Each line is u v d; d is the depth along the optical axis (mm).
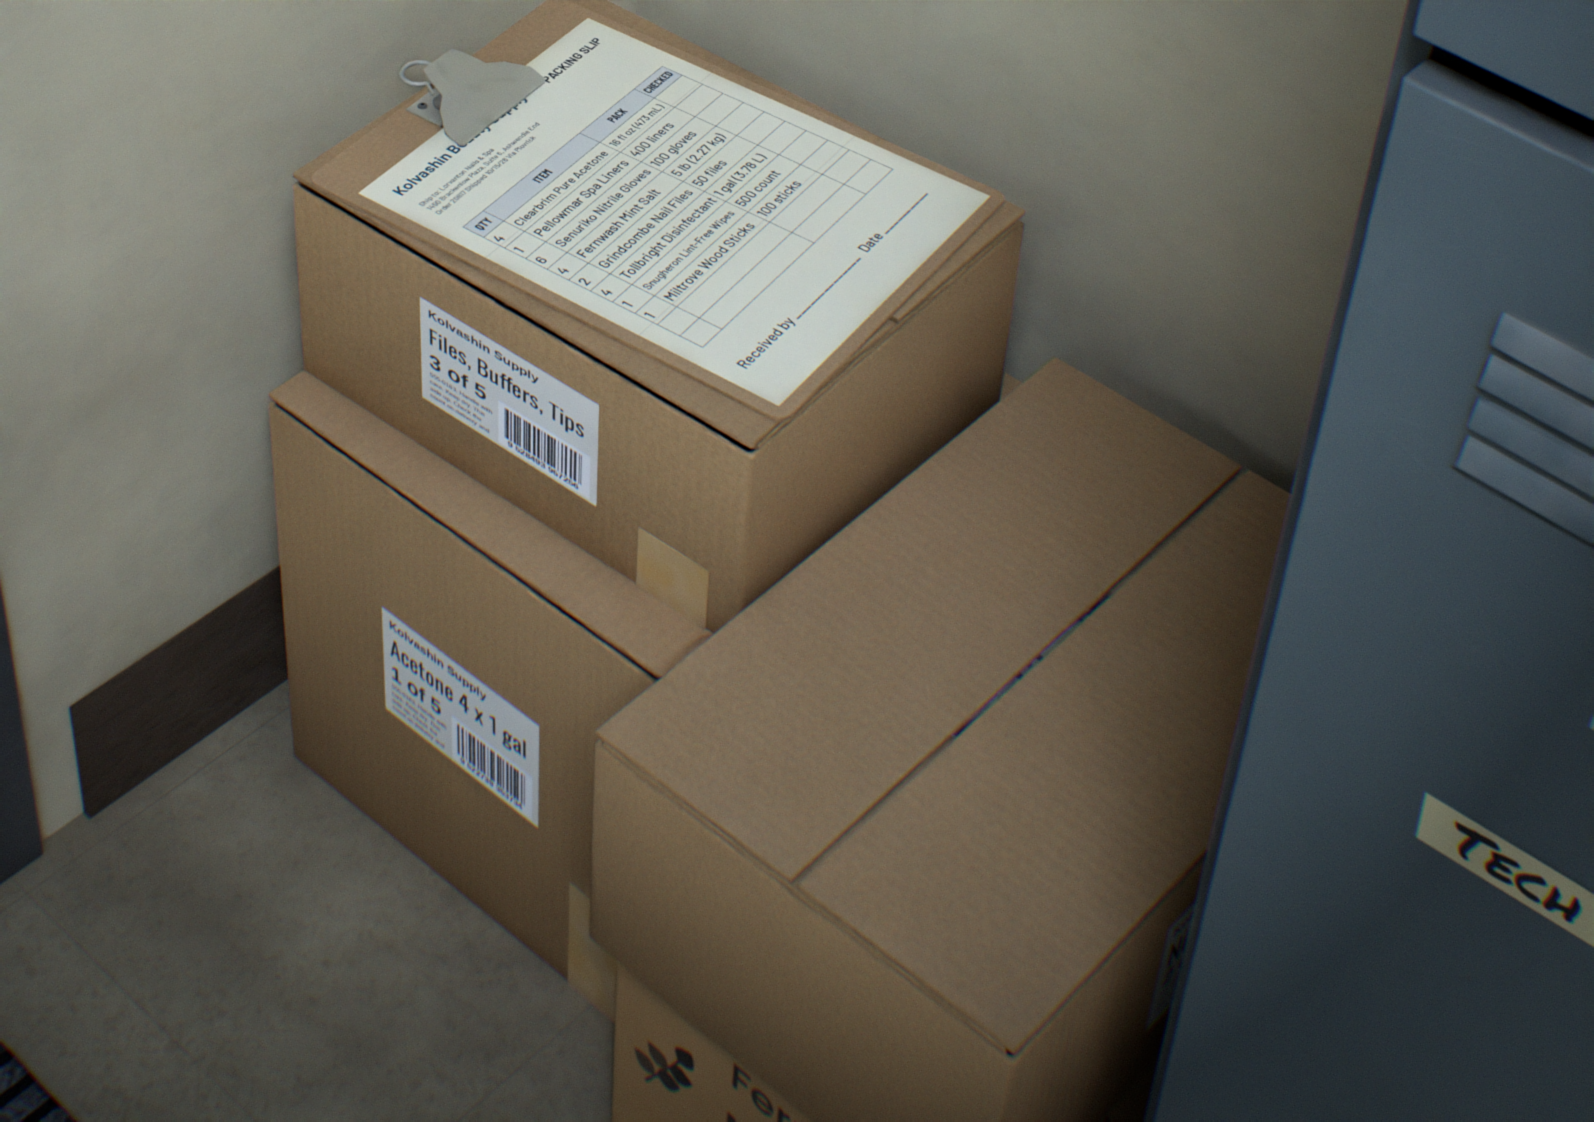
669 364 1416
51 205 1502
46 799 1734
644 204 1520
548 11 1670
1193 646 1415
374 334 1561
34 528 1610
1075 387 1571
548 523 1529
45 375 1559
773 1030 1364
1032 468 1518
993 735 1366
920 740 1363
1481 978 1014
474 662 1580
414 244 1495
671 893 1378
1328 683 1007
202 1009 1652
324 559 1656
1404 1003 1051
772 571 1454
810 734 1365
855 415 1456
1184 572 1457
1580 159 834
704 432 1394
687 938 1386
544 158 1552
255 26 1560
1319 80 1435
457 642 1584
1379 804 1014
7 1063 1613
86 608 1679
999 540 1473
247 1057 1626
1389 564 960
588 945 1630
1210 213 1531
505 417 1509
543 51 1636
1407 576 956
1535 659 929
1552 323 865
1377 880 1033
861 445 1478
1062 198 1611
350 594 1652
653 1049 1514
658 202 1522
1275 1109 1137
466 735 1625
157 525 1694
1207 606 1437
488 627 1551
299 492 1641
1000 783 1342
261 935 1695
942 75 1641
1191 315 1575
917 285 1469
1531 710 940
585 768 1543
